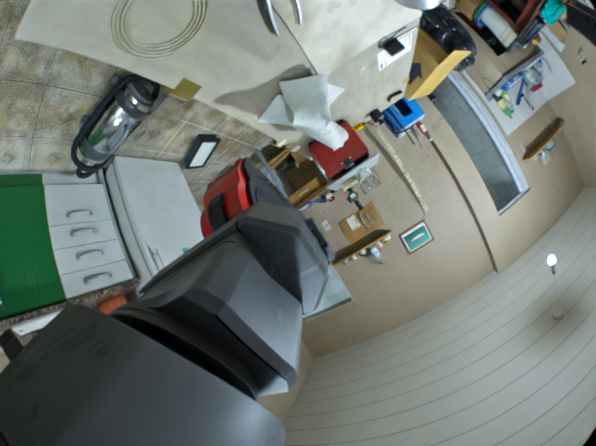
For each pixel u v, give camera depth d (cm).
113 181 117.7
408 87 140.9
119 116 76.3
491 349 102.9
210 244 9.1
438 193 206.1
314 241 9.6
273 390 6.3
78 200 95.3
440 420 82.1
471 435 53.9
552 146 113.1
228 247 7.5
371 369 188.2
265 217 8.8
